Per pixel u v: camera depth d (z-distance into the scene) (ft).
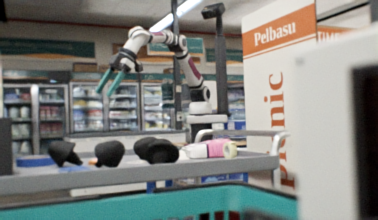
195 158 3.872
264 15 4.284
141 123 23.931
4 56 23.087
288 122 3.940
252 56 4.529
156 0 20.970
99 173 2.694
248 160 3.190
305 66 1.173
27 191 2.503
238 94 28.064
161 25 22.581
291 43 3.864
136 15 23.758
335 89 1.062
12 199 15.829
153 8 22.417
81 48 24.935
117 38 25.962
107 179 2.715
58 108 23.163
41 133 21.552
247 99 4.655
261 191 2.184
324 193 1.111
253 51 4.507
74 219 1.988
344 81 1.031
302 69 1.186
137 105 23.718
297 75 1.208
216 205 2.318
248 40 4.601
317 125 1.131
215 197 2.326
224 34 28.103
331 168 1.083
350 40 1.009
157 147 3.163
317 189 1.138
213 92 12.664
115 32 25.923
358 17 26.029
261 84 4.372
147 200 2.158
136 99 23.748
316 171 1.140
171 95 17.600
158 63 27.037
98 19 24.390
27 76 21.201
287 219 0.970
